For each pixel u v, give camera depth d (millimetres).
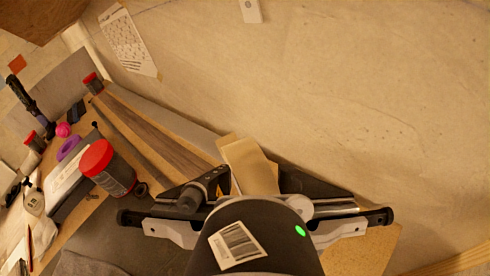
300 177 156
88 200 356
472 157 101
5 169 1684
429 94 110
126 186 340
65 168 391
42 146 600
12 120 569
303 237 70
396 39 104
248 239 60
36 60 1730
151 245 269
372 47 122
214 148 366
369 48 124
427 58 95
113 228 303
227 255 54
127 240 282
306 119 233
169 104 538
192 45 272
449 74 88
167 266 243
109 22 408
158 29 296
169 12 245
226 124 389
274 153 345
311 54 166
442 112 108
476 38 57
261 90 250
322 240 93
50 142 643
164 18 263
